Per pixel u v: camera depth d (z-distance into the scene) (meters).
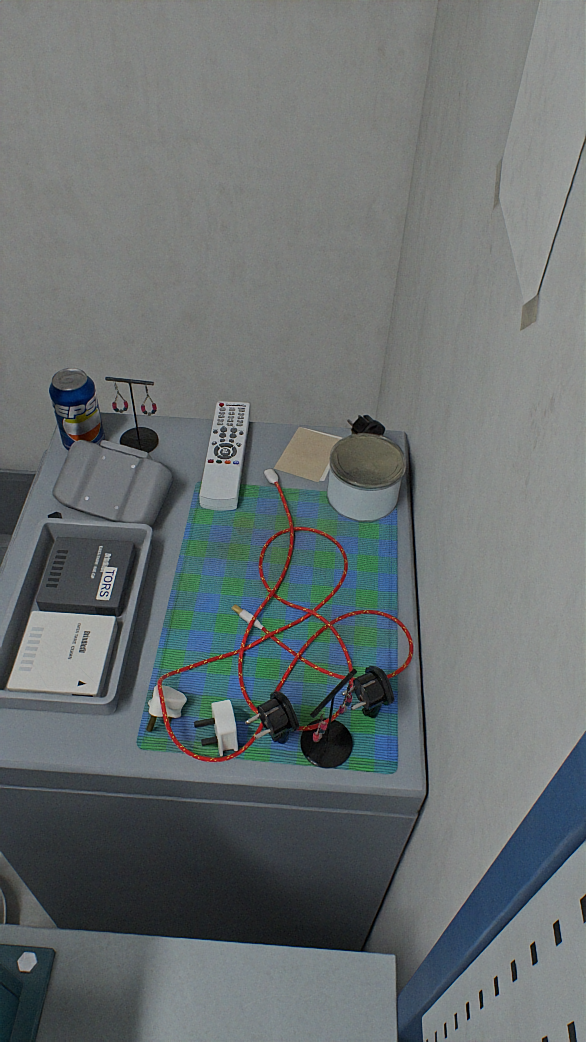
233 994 0.726
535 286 0.561
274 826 0.930
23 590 0.955
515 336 0.614
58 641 0.916
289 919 1.238
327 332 1.689
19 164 1.451
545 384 0.527
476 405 0.741
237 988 0.729
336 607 0.985
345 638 0.955
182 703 0.864
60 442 1.170
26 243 1.574
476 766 0.649
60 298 1.667
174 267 1.593
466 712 0.699
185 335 1.719
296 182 1.444
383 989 0.732
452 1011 0.526
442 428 0.921
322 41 1.265
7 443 2.008
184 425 1.201
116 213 1.513
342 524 1.075
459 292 0.868
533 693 0.509
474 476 0.730
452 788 0.736
